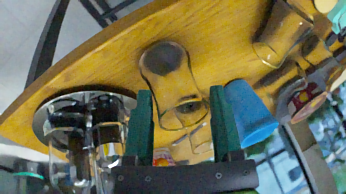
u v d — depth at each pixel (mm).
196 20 201
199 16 197
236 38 238
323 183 1483
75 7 971
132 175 116
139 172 117
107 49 199
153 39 207
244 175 108
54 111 233
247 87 300
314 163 1640
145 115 160
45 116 234
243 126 269
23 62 1111
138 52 216
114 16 1093
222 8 194
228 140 136
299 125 1911
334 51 342
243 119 272
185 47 230
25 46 1024
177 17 192
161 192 107
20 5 791
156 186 110
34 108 231
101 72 223
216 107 158
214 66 274
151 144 167
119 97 251
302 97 411
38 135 264
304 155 1738
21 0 770
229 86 311
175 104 165
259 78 336
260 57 225
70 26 1060
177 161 597
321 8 204
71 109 254
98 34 206
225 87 318
